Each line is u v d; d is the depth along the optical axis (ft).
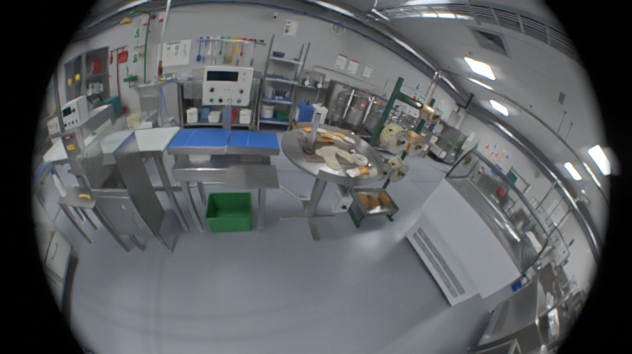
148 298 1.913
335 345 2.684
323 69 9.359
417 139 4.683
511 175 6.965
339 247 4.944
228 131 3.122
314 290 3.706
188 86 5.859
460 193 3.842
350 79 10.303
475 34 3.290
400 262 5.008
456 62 7.642
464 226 3.686
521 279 4.678
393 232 6.060
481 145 14.654
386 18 5.061
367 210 5.826
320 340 2.731
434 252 4.700
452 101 13.950
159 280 2.391
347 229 5.596
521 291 2.390
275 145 3.176
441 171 14.469
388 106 4.243
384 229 6.063
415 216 7.273
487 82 6.827
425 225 5.083
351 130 12.314
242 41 6.620
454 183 4.016
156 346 1.196
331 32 7.658
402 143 4.422
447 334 2.940
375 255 5.025
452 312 3.597
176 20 3.912
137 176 1.830
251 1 5.019
